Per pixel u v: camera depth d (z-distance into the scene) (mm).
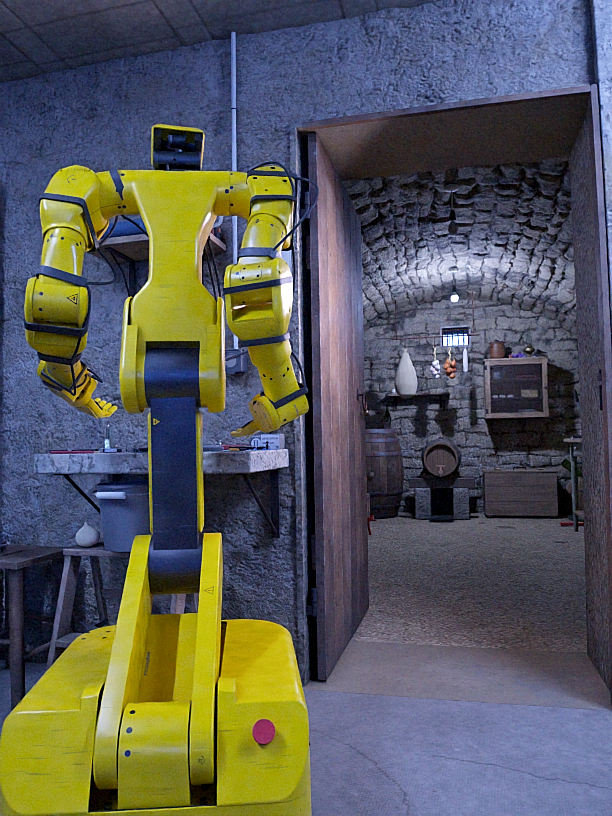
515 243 4698
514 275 5603
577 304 2329
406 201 3943
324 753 1611
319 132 2176
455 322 6873
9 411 2380
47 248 1296
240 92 2197
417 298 6659
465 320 6867
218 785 988
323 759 1580
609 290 1854
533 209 3979
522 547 4567
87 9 2040
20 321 2385
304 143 2256
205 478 2171
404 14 2066
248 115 2183
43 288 1275
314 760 1575
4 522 2359
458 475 6806
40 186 2381
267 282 1245
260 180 1382
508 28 1990
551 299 5931
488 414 6416
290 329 2119
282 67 2162
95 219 1414
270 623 1518
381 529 5635
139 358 1326
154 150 1457
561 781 1443
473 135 2210
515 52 1975
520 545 4653
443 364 6900
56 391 1606
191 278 1374
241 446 1968
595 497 2113
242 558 2138
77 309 1294
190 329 1354
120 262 2288
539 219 4119
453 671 2164
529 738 1662
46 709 1032
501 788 1424
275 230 1315
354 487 2675
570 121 2110
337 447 2352
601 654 2058
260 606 2106
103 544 2002
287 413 1378
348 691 2011
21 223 2395
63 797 963
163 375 1317
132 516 1858
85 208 1339
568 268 4865
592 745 1610
